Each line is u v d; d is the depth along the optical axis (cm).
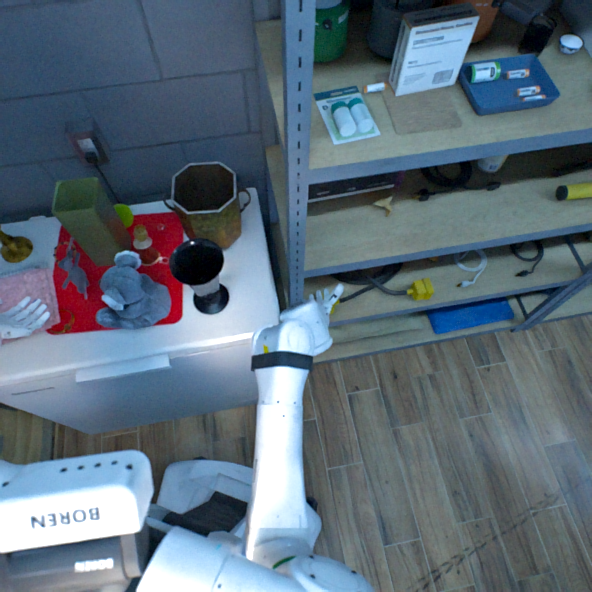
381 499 174.8
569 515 171.9
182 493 141.5
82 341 114.7
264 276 123.0
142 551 39.4
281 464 69.4
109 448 183.9
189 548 41.6
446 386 194.8
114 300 99.7
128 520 36.7
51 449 179.1
